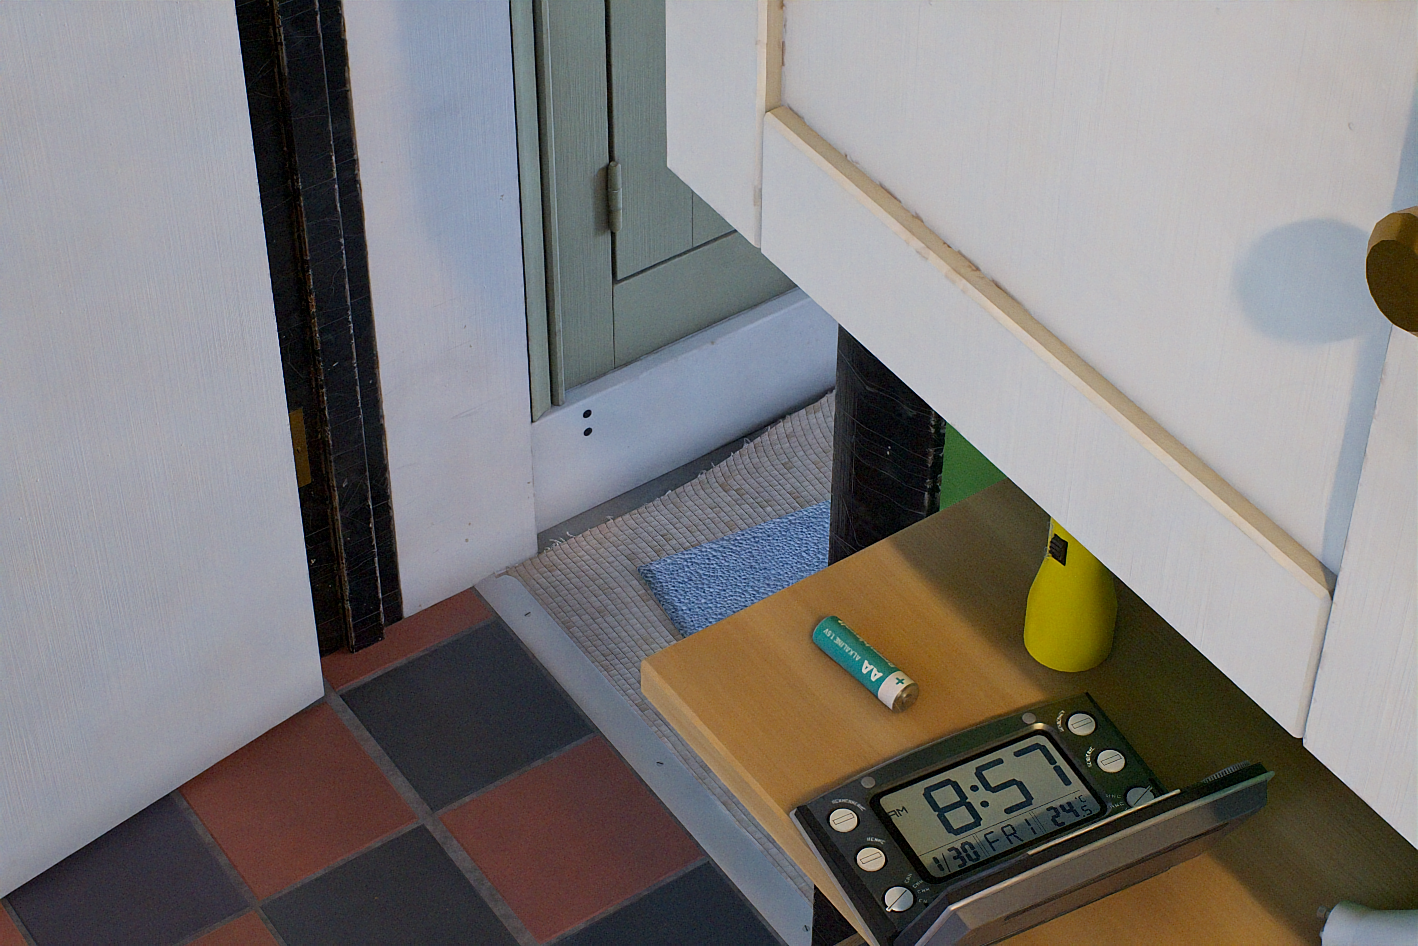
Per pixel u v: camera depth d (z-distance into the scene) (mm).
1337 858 1119
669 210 2366
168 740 2227
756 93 925
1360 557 754
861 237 905
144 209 1920
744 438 2530
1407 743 769
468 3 2055
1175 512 818
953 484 1345
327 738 2312
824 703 1176
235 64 1909
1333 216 722
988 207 852
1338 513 768
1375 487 737
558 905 2194
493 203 2185
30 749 2122
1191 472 808
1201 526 810
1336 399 750
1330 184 718
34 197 1849
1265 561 791
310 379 2182
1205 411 801
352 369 2184
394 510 2321
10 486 1968
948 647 1198
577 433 2429
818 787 1144
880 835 1105
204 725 2247
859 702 1176
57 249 1886
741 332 2476
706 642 1199
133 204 1911
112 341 1963
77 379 1959
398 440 2276
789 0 901
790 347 2526
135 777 2222
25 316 1897
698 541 2469
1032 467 874
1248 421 786
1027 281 851
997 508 1256
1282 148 728
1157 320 803
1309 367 754
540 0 2131
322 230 2084
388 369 2224
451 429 2304
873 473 1371
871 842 1103
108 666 2134
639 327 2430
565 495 2467
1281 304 753
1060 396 845
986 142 840
